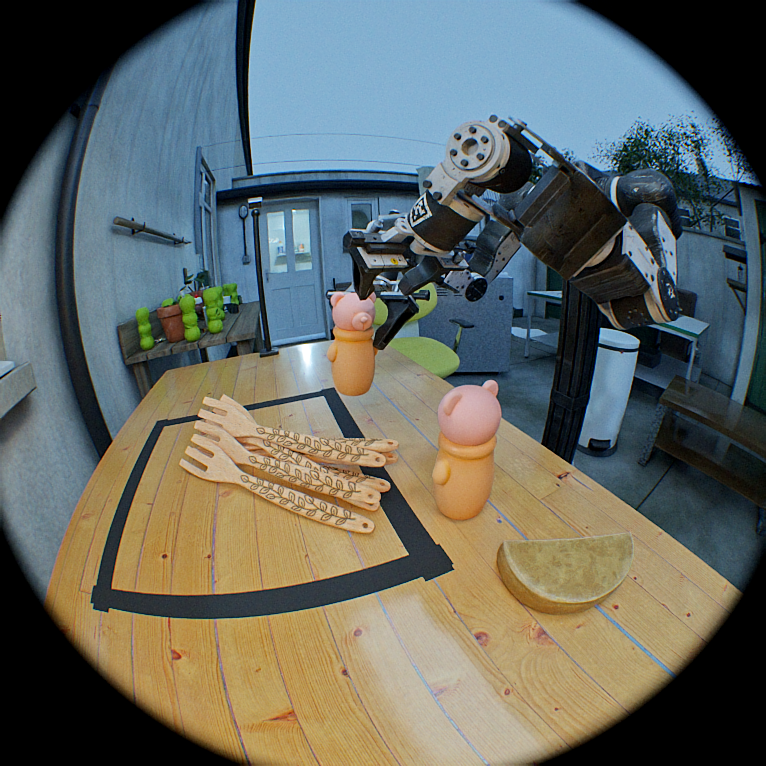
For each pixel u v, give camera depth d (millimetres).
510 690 109
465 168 191
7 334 192
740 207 978
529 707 87
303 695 115
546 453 382
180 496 315
